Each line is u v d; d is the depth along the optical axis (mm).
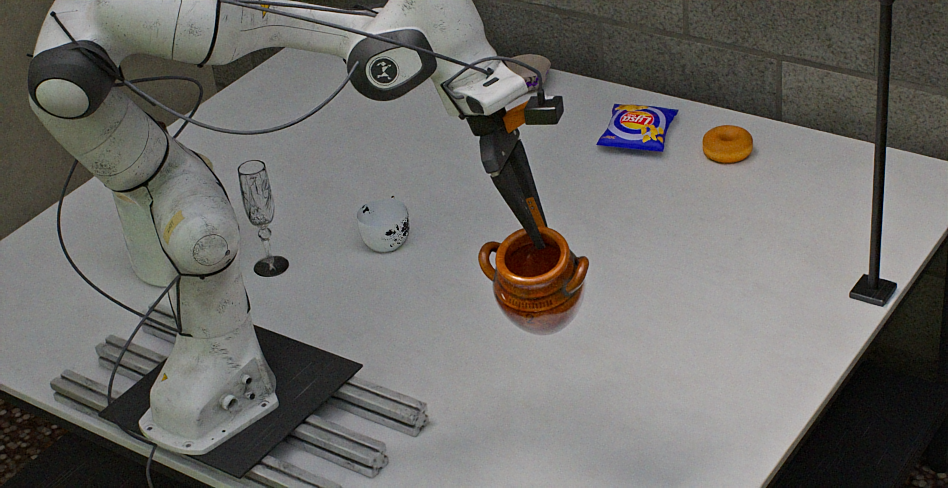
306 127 3211
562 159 3010
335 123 3213
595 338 2546
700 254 2708
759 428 2328
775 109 3118
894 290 2563
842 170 2882
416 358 2549
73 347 2666
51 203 3708
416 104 3244
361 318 2654
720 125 3057
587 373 2475
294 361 2498
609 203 2868
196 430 2338
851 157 2916
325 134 3180
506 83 1969
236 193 3026
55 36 1971
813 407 2353
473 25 1978
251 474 2307
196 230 2156
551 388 2453
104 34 1959
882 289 2555
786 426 2325
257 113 3282
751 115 3077
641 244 2751
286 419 2381
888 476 2891
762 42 3052
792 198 2823
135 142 2132
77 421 2512
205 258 2172
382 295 2702
